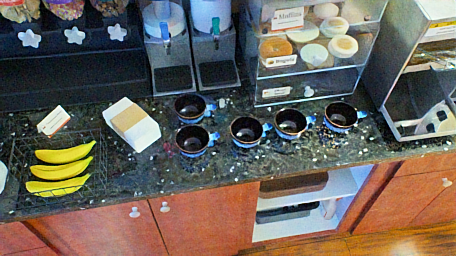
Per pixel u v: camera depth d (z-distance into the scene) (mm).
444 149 1215
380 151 1206
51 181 1128
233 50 1398
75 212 1170
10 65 1371
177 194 1201
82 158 1174
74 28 1192
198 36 1283
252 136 1222
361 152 1203
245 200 1377
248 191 1321
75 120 1257
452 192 1608
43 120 1191
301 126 1226
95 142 1175
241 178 1141
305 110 1298
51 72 1358
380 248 1934
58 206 1084
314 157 1189
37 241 1279
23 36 1180
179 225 1401
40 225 1235
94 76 1352
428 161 1330
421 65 1109
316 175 1566
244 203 1396
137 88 1328
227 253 1761
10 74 1347
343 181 1616
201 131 1186
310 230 1855
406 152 1206
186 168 1158
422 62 1141
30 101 1285
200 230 1478
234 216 1428
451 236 1982
